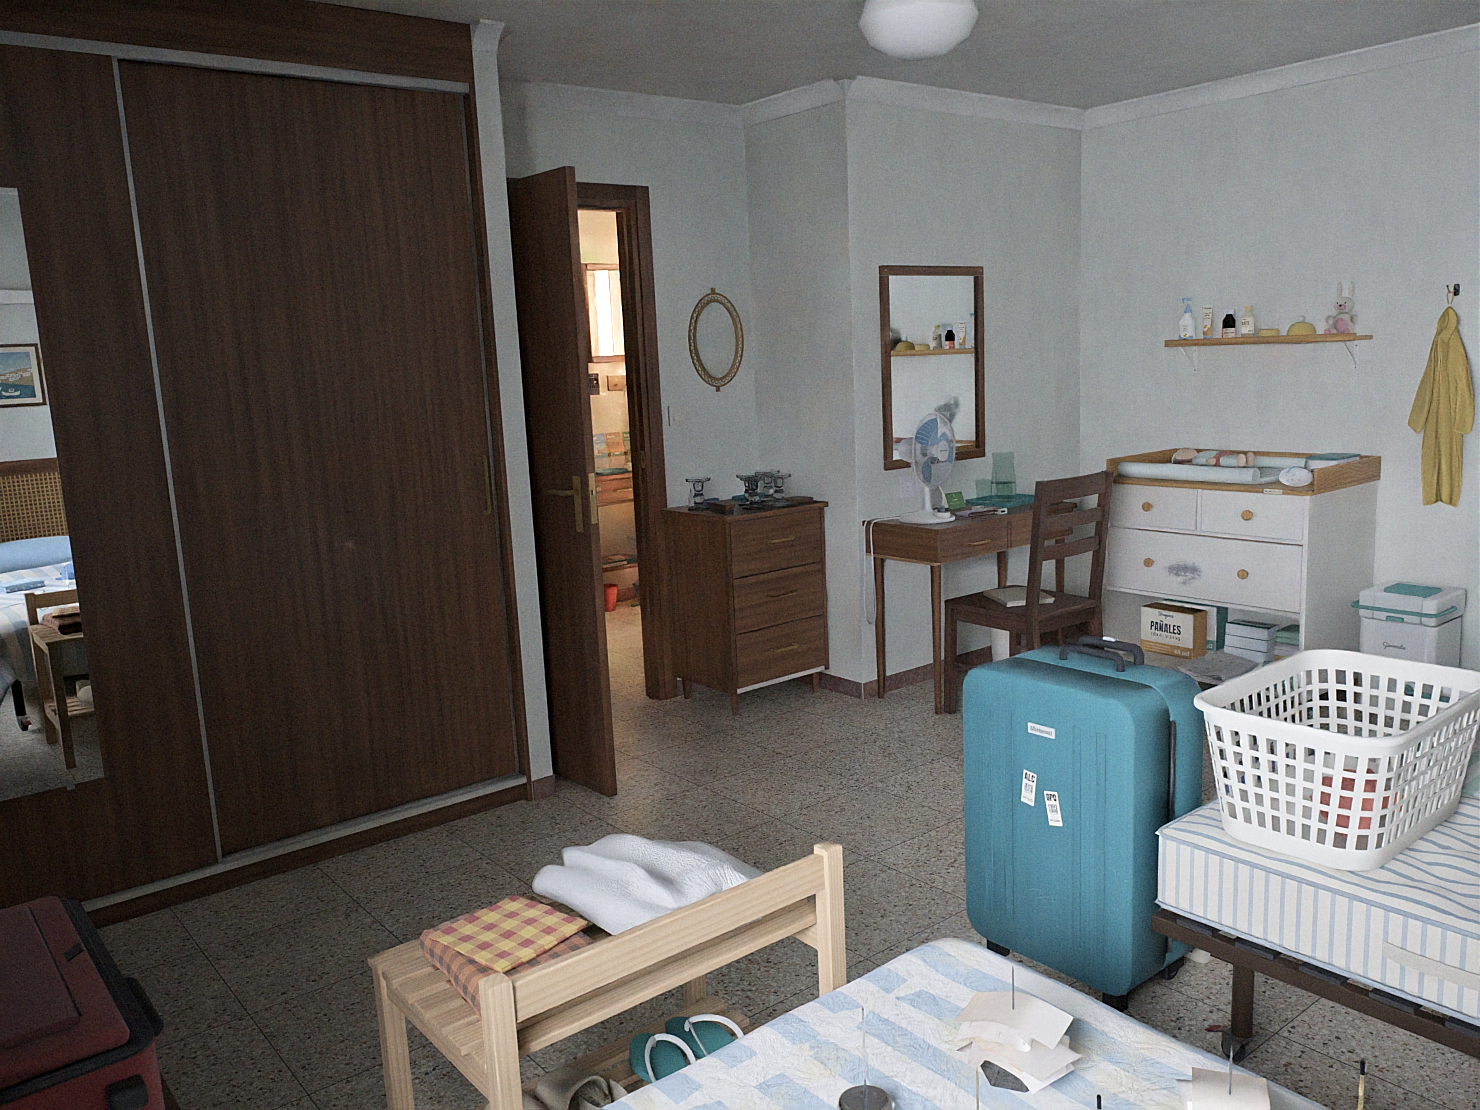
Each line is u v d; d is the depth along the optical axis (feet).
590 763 12.950
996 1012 5.081
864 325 15.236
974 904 9.103
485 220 11.778
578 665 12.832
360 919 10.272
